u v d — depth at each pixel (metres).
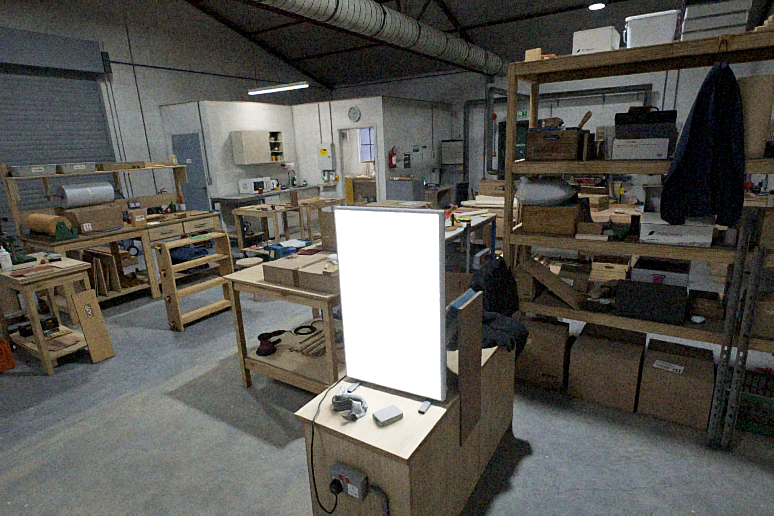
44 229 4.388
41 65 6.355
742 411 2.578
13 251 3.691
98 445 2.647
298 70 11.056
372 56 10.061
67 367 3.638
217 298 5.173
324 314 2.579
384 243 1.641
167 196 6.116
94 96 7.220
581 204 2.895
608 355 2.749
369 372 1.842
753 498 2.075
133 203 5.688
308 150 9.209
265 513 2.105
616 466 2.310
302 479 2.310
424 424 1.605
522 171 2.733
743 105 2.157
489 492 2.175
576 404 2.855
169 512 2.134
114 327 4.436
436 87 10.564
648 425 2.622
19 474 2.432
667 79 8.118
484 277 2.622
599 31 2.519
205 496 2.223
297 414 1.697
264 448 2.560
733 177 2.169
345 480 1.577
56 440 2.710
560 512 2.042
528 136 2.799
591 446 2.465
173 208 6.107
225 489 2.264
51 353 3.594
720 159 2.117
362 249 1.697
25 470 2.461
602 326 3.166
